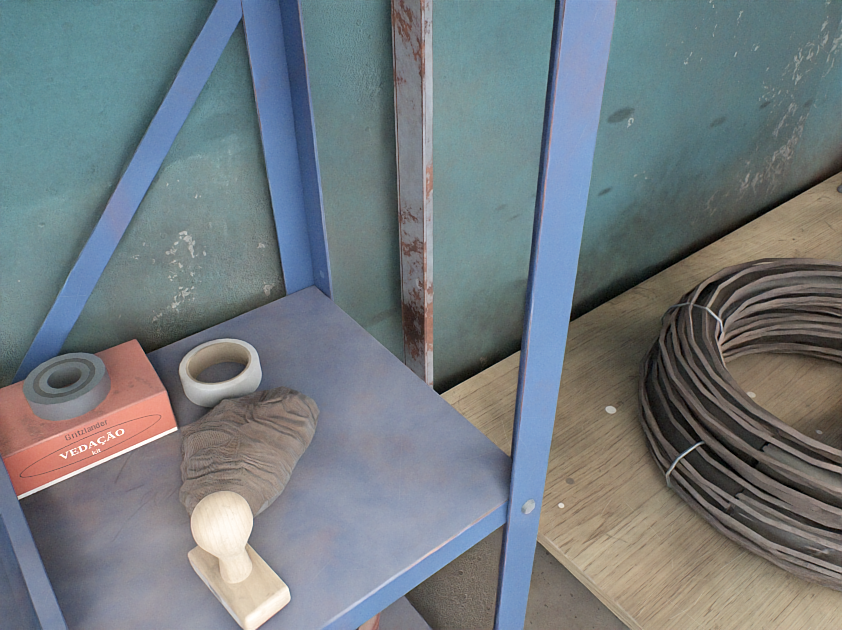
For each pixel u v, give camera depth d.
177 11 0.487
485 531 0.459
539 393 0.405
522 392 0.394
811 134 1.237
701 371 0.694
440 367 0.884
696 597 0.638
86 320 0.557
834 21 1.088
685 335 0.741
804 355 0.892
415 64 0.558
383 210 0.696
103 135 0.497
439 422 0.513
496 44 0.683
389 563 0.421
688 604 0.633
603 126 0.852
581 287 1.003
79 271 0.510
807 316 0.867
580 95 0.300
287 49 0.522
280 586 0.391
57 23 0.446
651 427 0.746
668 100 0.911
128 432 0.483
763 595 0.639
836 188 1.260
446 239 0.775
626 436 0.793
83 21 0.455
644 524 0.700
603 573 0.658
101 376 0.474
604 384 0.861
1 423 0.461
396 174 0.684
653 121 0.913
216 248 0.599
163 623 0.393
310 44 0.561
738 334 0.862
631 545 0.681
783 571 0.658
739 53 0.963
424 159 0.602
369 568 0.419
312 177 0.572
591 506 0.718
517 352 0.910
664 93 0.898
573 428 0.804
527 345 0.373
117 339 0.582
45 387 0.466
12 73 0.444
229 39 0.519
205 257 0.596
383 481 0.470
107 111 0.490
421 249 0.659
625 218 0.987
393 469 0.478
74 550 0.430
